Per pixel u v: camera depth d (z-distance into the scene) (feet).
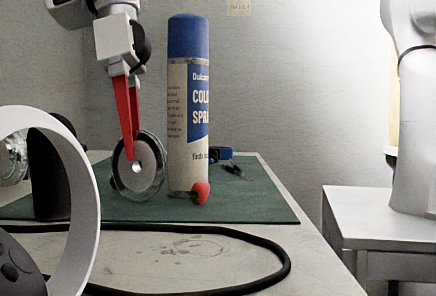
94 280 0.952
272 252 1.154
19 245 0.767
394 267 2.080
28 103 4.147
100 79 5.880
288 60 5.885
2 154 1.909
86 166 0.745
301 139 5.957
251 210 1.577
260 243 1.200
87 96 5.894
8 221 1.410
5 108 0.650
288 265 1.002
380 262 2.090
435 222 2.370
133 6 1.753
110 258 1.091
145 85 5.891
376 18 5.856
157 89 5.896
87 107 5.904
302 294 0.895
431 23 2.487
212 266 1.048
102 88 5.889
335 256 1.126
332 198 2.985
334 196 3.052
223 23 5.845
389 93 5.925
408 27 2.635
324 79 5.905
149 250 1.157
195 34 1.726
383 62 5.896
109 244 1.200
